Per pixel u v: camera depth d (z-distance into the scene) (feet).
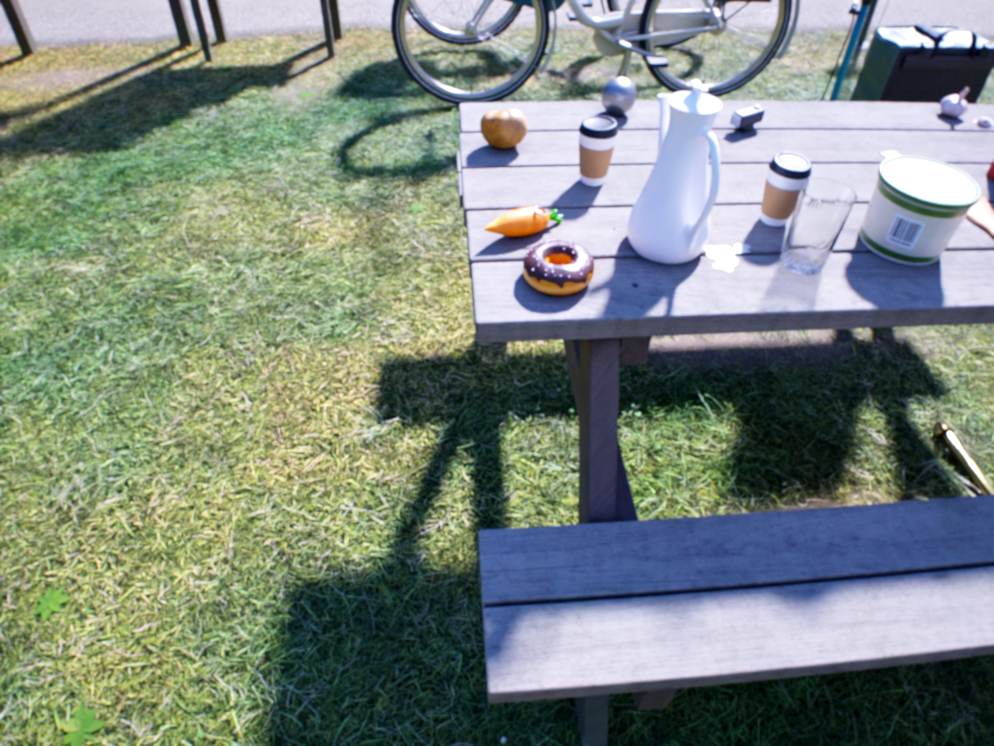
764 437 5.627
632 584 3.111
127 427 5.606
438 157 9.082
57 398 5.803
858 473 5.273
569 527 3.328
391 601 4.503
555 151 4.082
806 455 5.385
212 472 5.222
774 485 5.274
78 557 4.705
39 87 10.820
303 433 5.593
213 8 11.848
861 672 4.204
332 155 9.036
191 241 7.596
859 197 3.763
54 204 8.124
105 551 4.764
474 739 3.915
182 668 4.183
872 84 5.408
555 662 2.846
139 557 4.738
